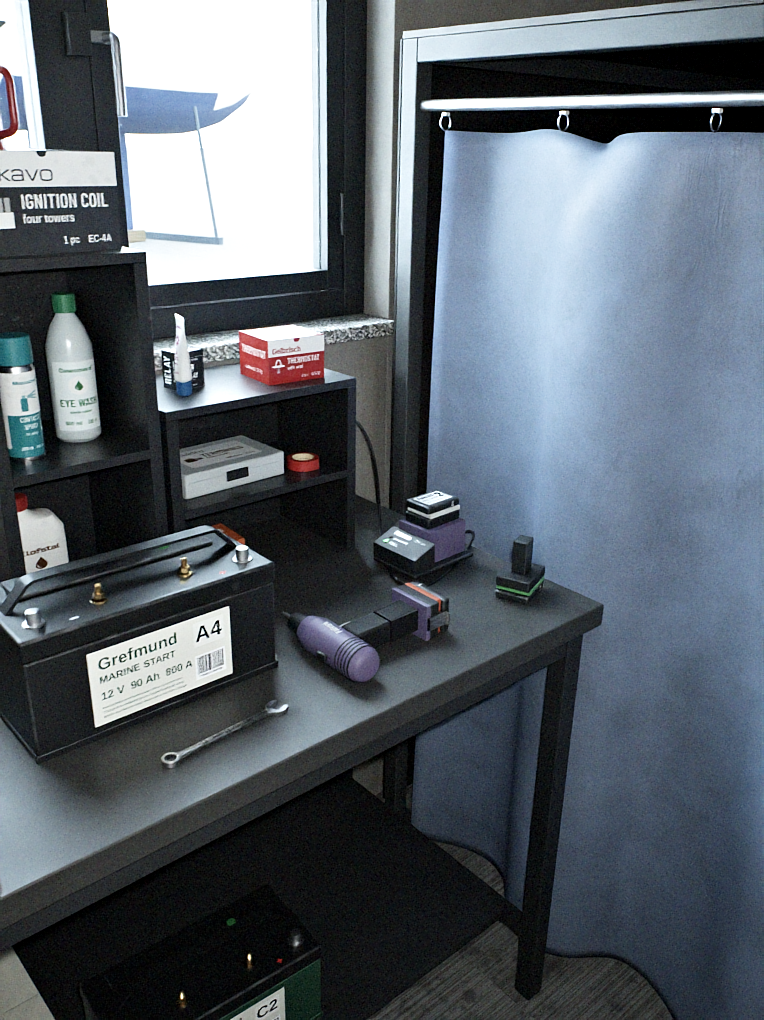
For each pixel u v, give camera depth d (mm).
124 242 1580
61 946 1704
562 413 1536
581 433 1506
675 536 1522
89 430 1348
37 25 1382
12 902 908
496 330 1744
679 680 1621
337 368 1874
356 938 1736
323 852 1945
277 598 1502
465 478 1878
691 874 1699
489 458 1836
